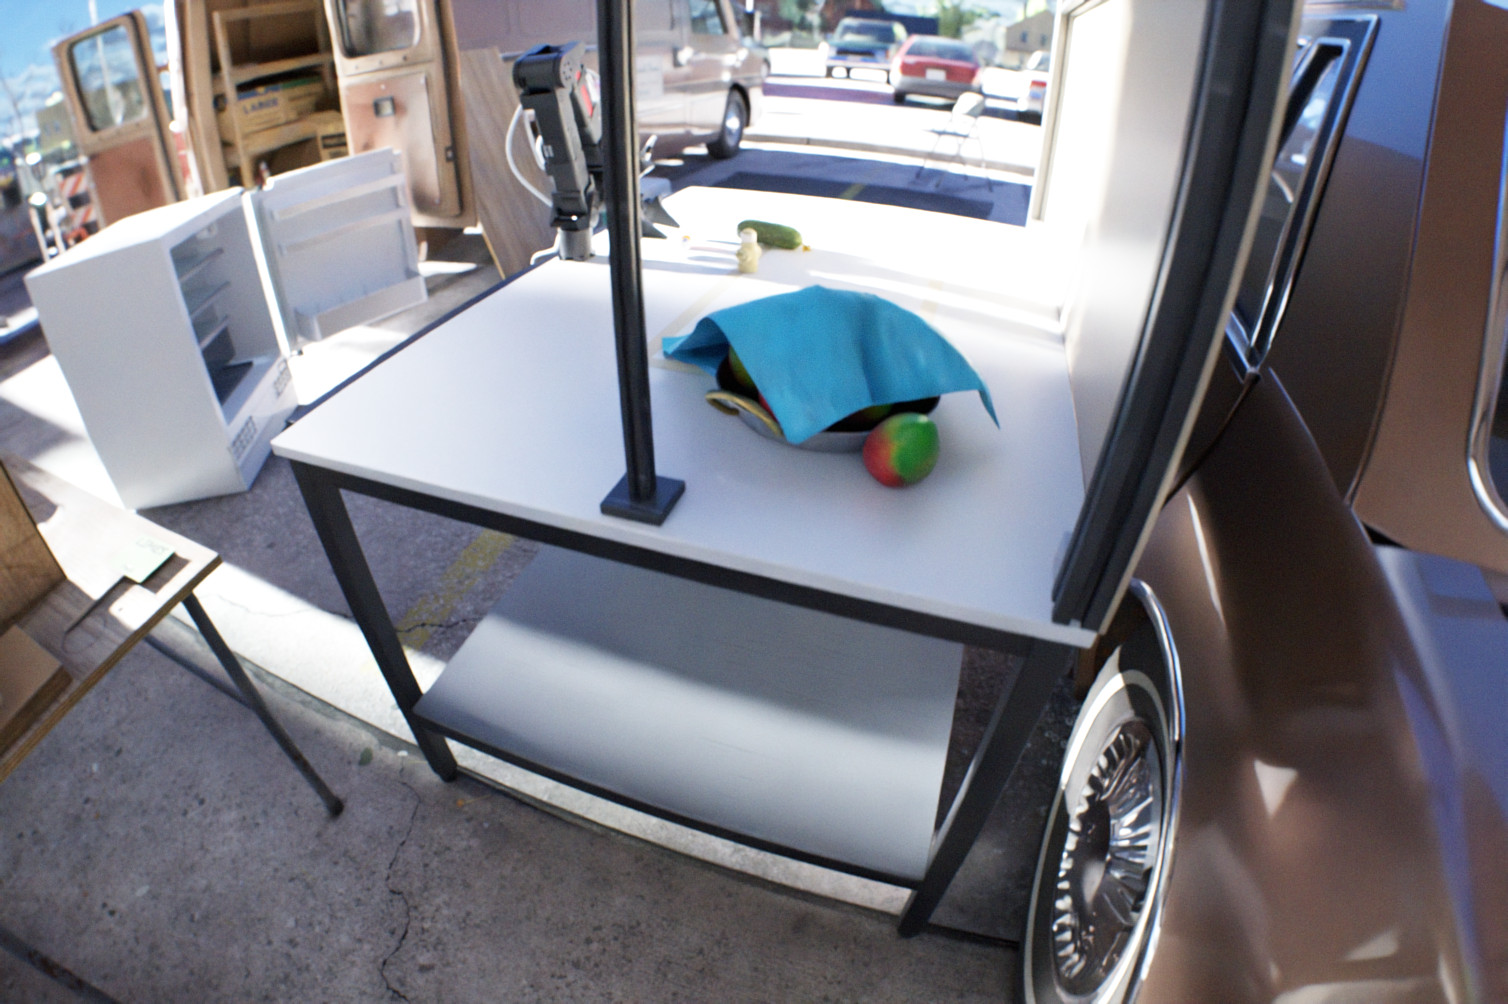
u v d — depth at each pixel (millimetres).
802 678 1116
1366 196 458
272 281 2024
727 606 1241
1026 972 847
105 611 659
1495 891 194
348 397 815
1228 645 505
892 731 1035
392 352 927
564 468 689
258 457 1959
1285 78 268
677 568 641
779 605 1245
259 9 2628
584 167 1139
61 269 1300
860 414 722
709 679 1111
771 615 1226
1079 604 524
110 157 2571
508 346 924
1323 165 531
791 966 950
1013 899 1027
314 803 1110
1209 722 492
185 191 2829
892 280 1163
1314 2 613
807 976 938
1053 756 1251
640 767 977
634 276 507
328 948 901
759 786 958
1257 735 426
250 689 881
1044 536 620
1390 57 443
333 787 1142
